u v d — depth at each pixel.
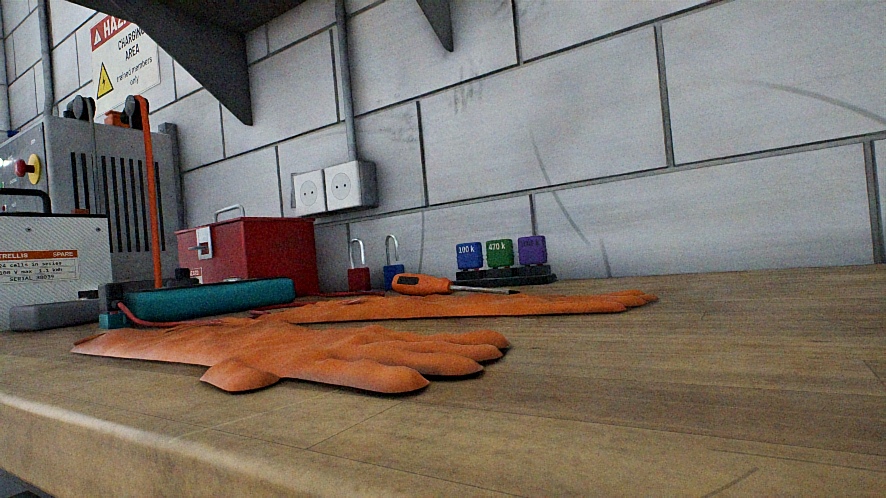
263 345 0.266
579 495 0.093
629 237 0.667
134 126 1.181
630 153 0.662
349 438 0.134
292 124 1.041
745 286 0.415
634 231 0.663
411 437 0.131
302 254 0.882
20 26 1.905
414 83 0.858
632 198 0.663
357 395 0.178
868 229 0.528
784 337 0.210
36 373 0.291
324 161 0.992
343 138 0.960
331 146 0.979
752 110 0.583
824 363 0.166
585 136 0.695
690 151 0.621
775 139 0.571
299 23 1.016
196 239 0.886
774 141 0.572
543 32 0.723
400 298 0.472
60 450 0.194
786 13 0.560
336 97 0.970
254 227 0.809
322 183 0.920
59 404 0.205
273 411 0.167
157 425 0.163
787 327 0.230
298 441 0.136
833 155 0.542
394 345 0.242
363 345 0.231
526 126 0.744
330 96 0.975
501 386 0.173
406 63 0.866
